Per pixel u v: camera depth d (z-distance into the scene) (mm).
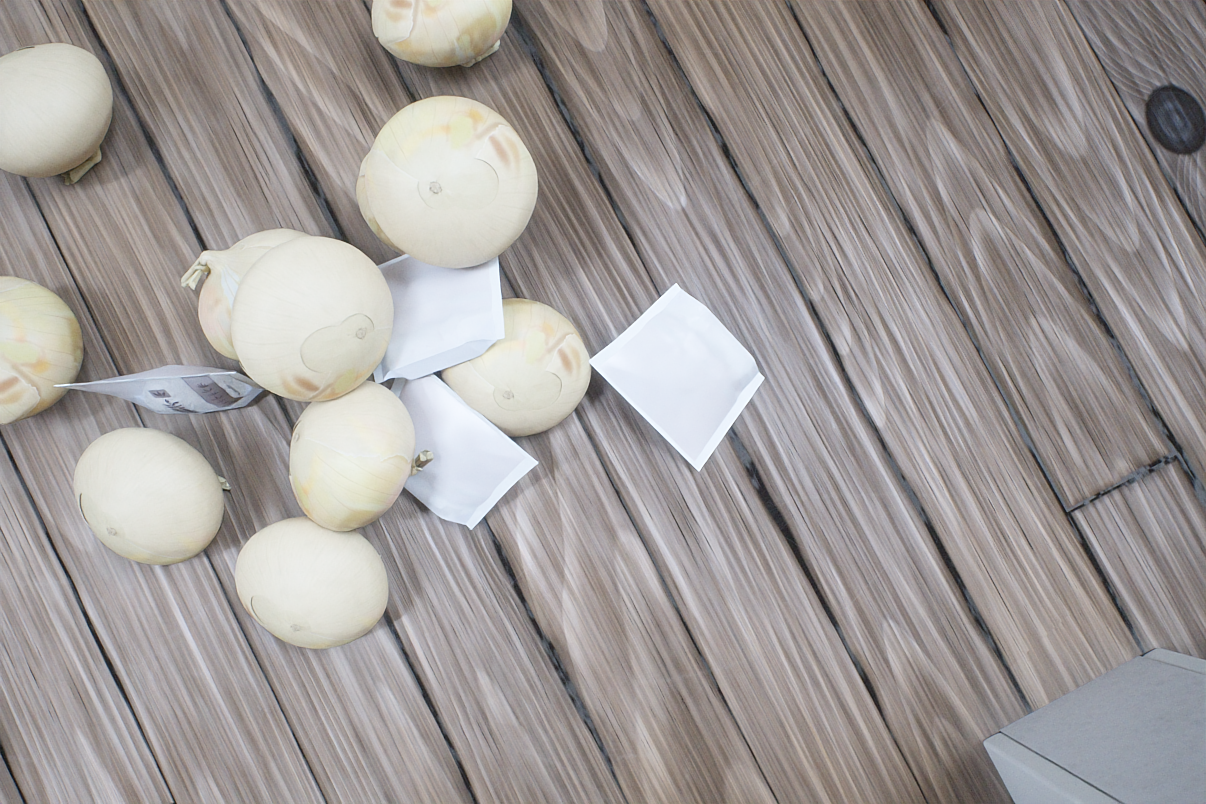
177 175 565
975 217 565
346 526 476
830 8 575
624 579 548
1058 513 552
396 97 569
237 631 544
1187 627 547
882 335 559
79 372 555
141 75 569
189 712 541
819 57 572
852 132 569
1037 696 544
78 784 537
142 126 567
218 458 552
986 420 556
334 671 543
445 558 548
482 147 431
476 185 432
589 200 565
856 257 563
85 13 572
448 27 505
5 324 487
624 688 543
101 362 556
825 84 571
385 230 454
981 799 539
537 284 561
